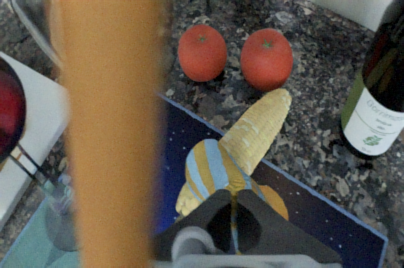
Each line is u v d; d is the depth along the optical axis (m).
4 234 0.313
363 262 0.270
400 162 0.317
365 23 0.369
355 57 0.394
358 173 0.316
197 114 0.371
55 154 0.360
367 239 0.280
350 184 0.311
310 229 0.292
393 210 0.292
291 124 0.354
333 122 0.350
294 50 0.410
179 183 0.328
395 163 0.317
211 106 0.375
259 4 0.442
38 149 0.351
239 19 0.448
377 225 0.287
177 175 0.333
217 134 0.354
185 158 0.342
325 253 0.108
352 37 0.377
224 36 0.433
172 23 0.456
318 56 0.402
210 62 0.357
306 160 0.330
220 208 0.156
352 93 0.296
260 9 0.447
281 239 0.121
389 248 0.274
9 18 0.517
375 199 0.300
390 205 0.295
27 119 0.376
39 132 0.364
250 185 0.194
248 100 0.375
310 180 0.318
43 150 0.351
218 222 0.155
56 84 0.401
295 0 0.401
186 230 0.104
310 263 0.080
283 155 0.335
